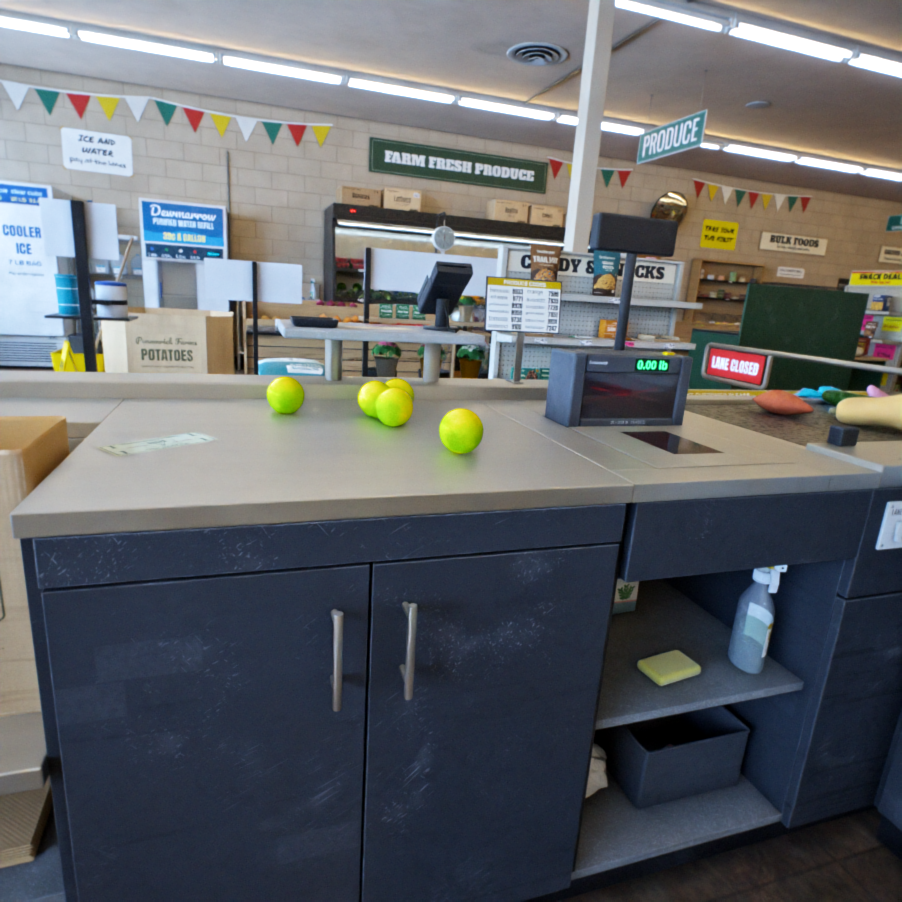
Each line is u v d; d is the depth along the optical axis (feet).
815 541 3.348
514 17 15.214
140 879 2.571
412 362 17.481
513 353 10.586
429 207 27.159
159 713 2.404
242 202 24.758
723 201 31.827
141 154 23.245
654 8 13.793
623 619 4.460
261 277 10.259
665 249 5.165
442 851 3.073
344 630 2.568
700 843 3.838
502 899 3.304
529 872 3.316
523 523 2.712
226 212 23.339
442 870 3.108
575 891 3.778
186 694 2.419
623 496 2.849
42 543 2.106
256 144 24.375
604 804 4.019
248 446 3.055
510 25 15.679
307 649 2.536
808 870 4.070
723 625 4.467
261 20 16.363
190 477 2.530
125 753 2.403
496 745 3.003
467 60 18.228
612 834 3.796
